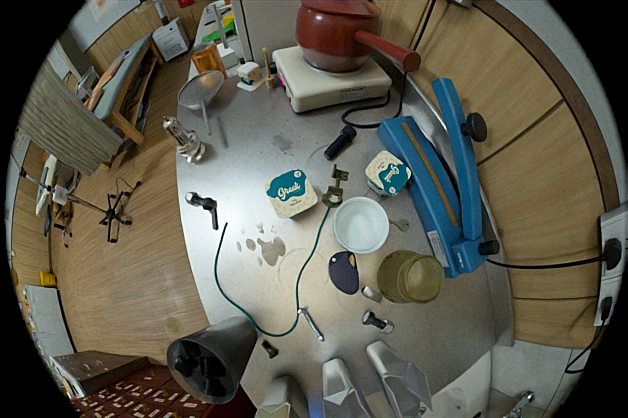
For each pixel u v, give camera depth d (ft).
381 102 1.296
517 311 0.723
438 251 0.976
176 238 3.657
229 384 0.444
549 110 0.313
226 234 1.017
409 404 0.538
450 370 0.833
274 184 0.914
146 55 4.612
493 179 0.850
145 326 3.033
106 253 3.361
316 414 0.758
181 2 3.121
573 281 0.279
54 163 2.059
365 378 0.841
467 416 0.717
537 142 0.462
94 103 2.218
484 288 0.984
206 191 1.071
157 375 2.139
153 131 4.349
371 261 1.015
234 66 1.586
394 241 1.046
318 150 1.161
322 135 1.190
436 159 1.038
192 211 1.037
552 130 0.341
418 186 1.000
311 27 0.741
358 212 1.035
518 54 0.313
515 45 0.293
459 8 0.421
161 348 2.939
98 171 3.968
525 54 0.272
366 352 0.853
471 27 0.459
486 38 0.427
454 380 0.881
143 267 3.417
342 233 1.015
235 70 1.566
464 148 0.676
